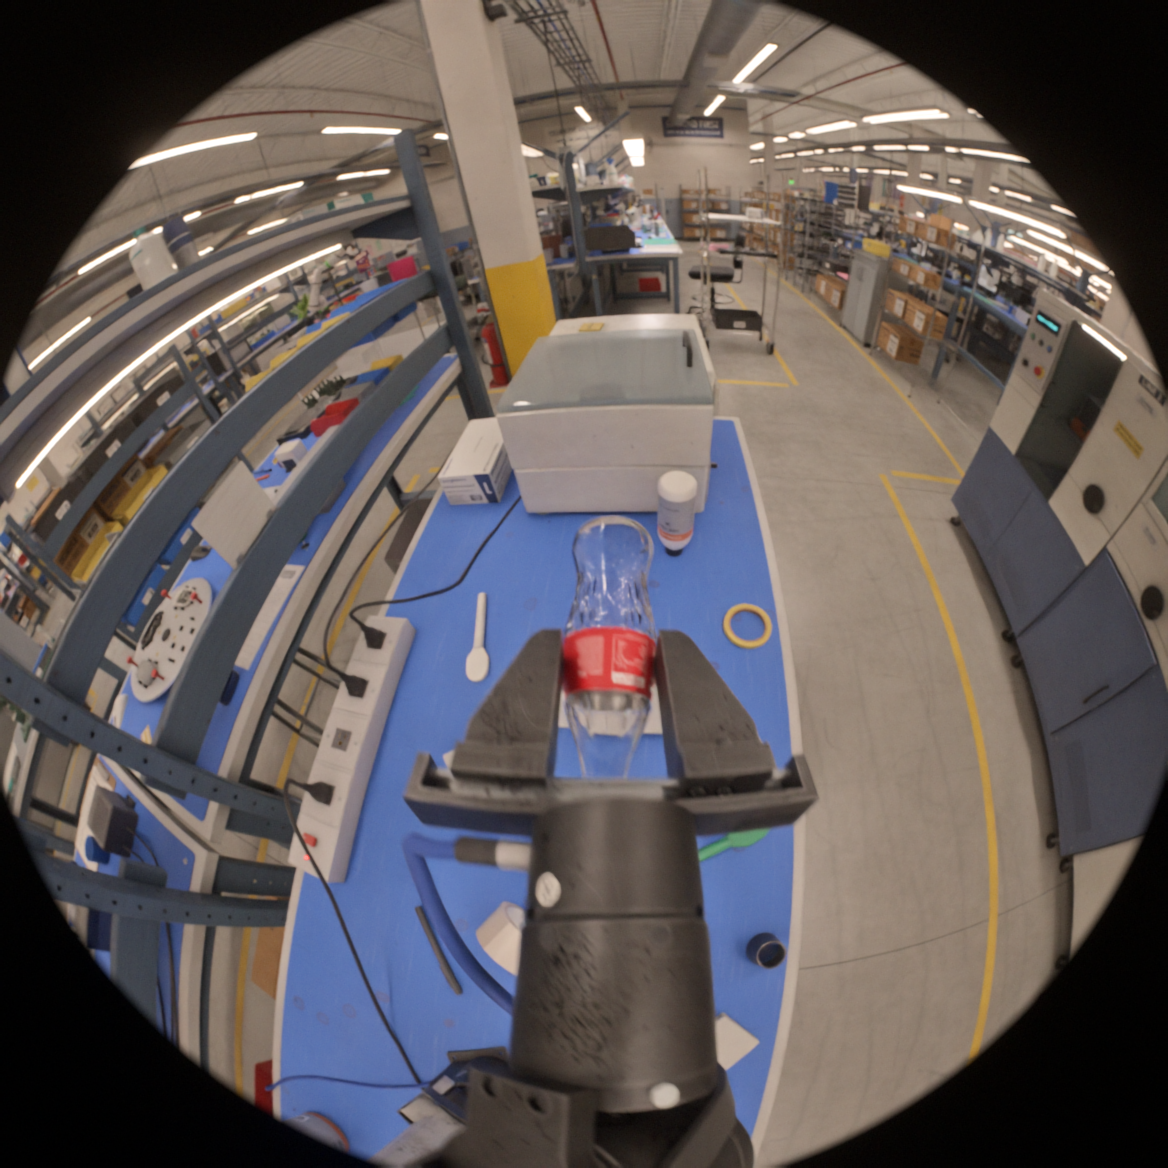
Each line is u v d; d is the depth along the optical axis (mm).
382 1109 201
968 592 1447
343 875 447
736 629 628
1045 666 931
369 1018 310
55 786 1148
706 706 158
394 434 1137
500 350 1642
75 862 333
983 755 1020
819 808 1101
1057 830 697
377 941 392
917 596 1495
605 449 679
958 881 784
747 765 127
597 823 105
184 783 401
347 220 679
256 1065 425
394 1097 221
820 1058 545
